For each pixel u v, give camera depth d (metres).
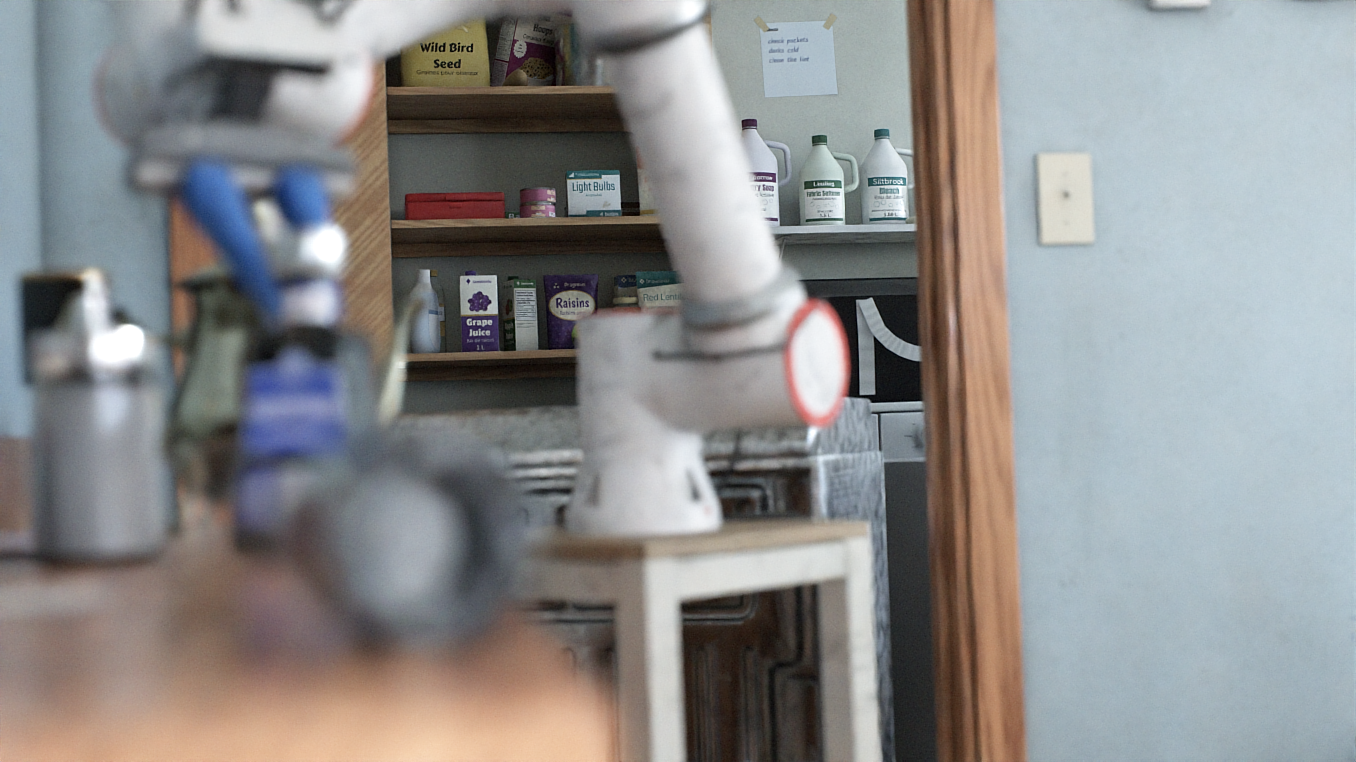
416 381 4.617
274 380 0.982
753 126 4.628
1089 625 2.248
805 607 2.645
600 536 1.659
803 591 2.646
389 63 4.649
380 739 0.384
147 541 0.670
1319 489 2.302
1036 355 2.251
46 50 2.082
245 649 0.527
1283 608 2.288
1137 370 2.270
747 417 1.656
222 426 1.244
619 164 4.731
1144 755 2.252
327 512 0.488
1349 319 2.317
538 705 0.394
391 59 4.650
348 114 1.233
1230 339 2.291
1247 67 2.308
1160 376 2.275
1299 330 2.306
